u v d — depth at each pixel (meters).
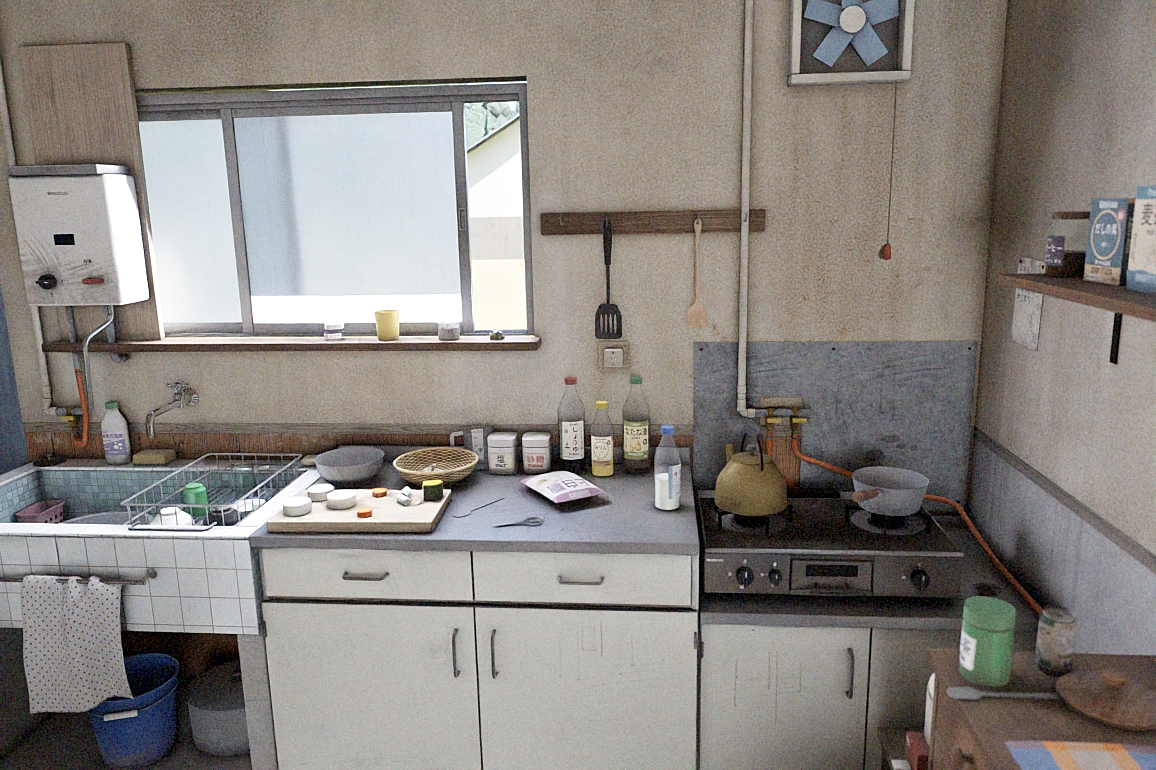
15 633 2.483
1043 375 1.977
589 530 2.006
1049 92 1.945
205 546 2.029
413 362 2.514
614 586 1.978
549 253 2.412
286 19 2.342
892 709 2.002
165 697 2.359
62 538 2.059
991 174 2.265
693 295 2.401
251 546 2.019
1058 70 1.901
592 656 2.020
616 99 2.309
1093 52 1.749
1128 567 1.621
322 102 2.416
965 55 2.211
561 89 2.317
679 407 2.471
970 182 2.274
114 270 2.364
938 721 1.435
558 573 1.983
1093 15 1.749
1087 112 1.772
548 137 2.346
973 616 1.333
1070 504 1.844
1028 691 1.325
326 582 2.041
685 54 2.271
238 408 2.592
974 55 2.209
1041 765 1.153
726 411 2.458
